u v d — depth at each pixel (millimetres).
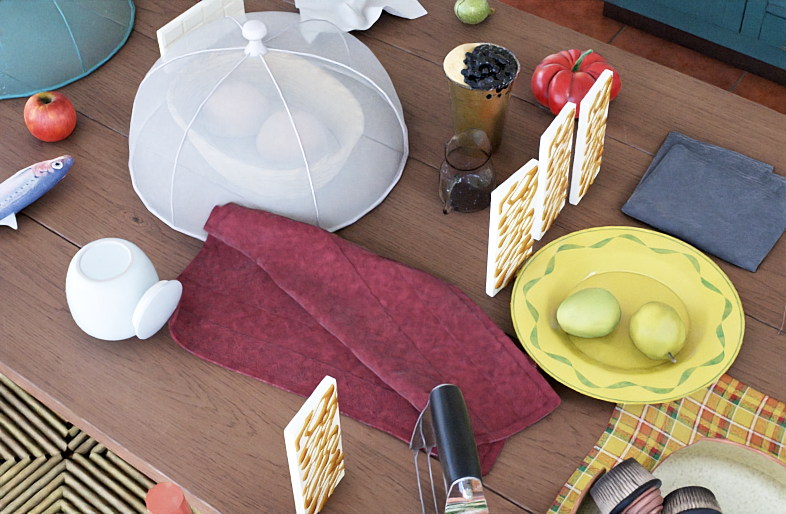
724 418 1218
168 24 1606
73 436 1592
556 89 1506
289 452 1054
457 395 1063
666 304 1266
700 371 1236
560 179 1377
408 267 1351
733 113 1554
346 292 1339
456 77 1413
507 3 3023
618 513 1074
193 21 1631
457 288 1340
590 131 1373
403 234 1417
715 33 2782
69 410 1251
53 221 1449
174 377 1278
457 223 1427
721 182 1444
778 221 1404
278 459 1202
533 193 1285
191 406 1251
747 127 1534
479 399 1233
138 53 1681
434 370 1260
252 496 1172
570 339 1290
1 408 1623
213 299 1349
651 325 1236
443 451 1027
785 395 1236
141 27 1725
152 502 998
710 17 2736
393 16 1723
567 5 3012
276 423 1233
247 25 1388
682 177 1452
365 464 1195
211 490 1178
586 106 1328
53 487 1533
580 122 1349
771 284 1345
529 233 1333
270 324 1321
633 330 1254
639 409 1230
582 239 1374
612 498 1079
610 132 1534
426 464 1193
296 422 1039
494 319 1322
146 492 1521
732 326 1276
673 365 1248
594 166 1447
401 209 1446
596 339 1289
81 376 1282
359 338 1286
